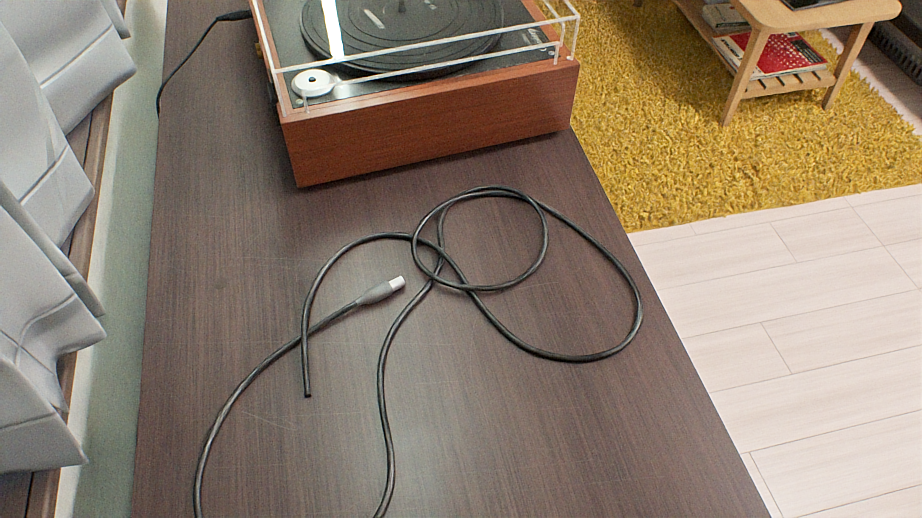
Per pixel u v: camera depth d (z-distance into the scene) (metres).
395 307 0.543
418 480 0.454
